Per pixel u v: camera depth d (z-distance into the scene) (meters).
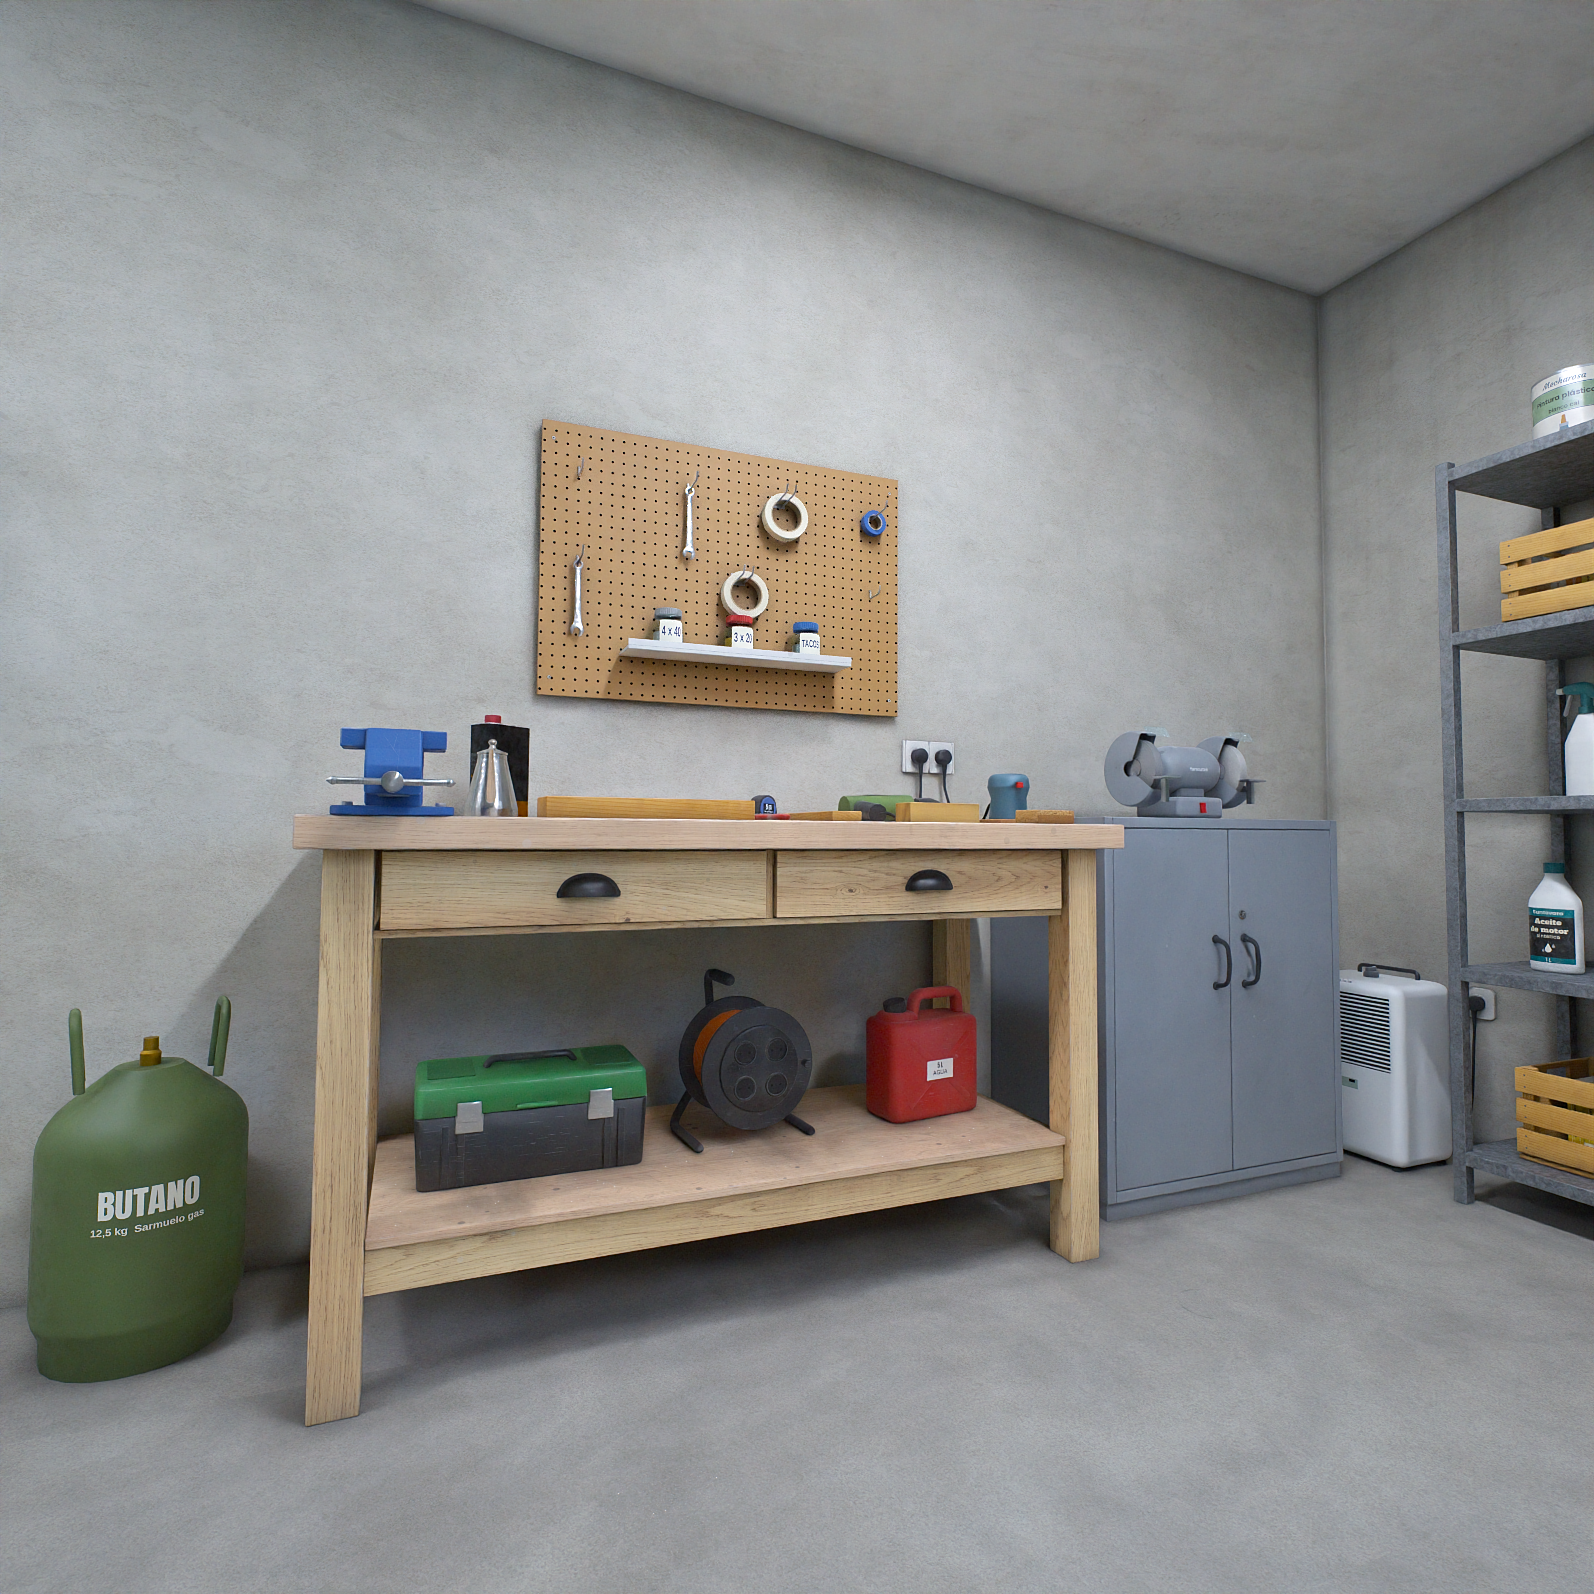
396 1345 1.533
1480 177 2.510
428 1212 1.475
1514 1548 1.111
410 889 1.412
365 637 1.916
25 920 1.679
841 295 2.379
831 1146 1.798
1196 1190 2.144
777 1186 1.625
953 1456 1.268
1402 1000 2.360
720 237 2.257
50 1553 1.088
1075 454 2.652
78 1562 1.075
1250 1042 2.217
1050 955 1.925
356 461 1.923
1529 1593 1.044
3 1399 1.381
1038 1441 1.301
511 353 2.053
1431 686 2.695
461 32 2.039
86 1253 1.417
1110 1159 2.042
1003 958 2.416
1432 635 2.696
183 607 1.794
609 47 2.113
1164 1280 1.774
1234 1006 2.202
